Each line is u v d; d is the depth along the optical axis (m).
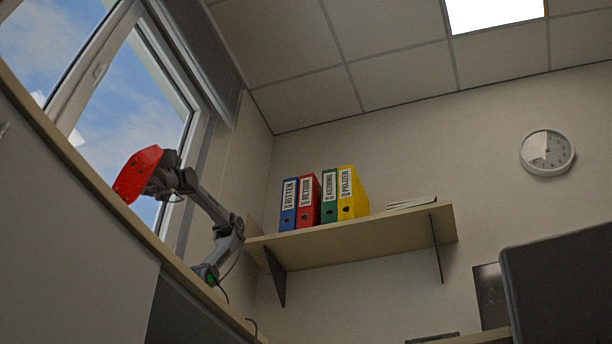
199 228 1.853
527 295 0.876
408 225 1.912
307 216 2.030
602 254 0.852
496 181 2.137
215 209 1.394
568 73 2.414
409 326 1.827
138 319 0.729
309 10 2.289
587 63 2.398
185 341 1.118
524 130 2.272
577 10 2.140
